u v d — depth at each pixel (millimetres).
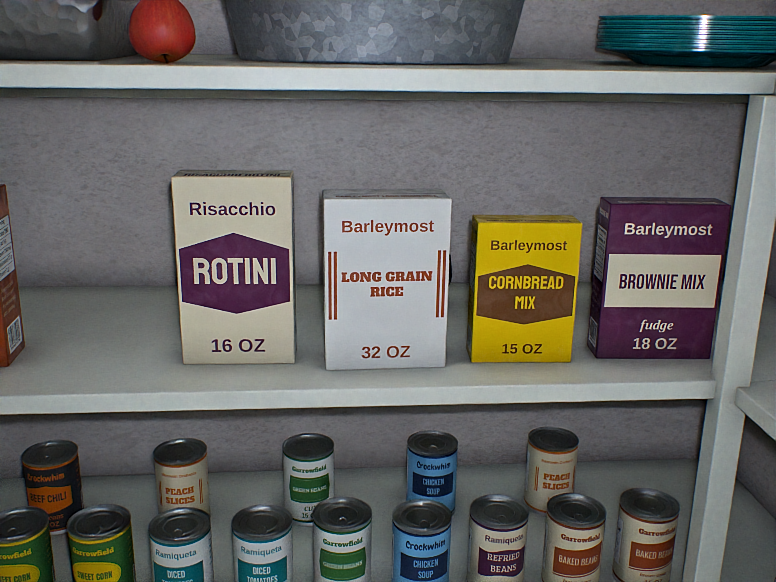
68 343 1035
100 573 1014
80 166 1211
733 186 1304
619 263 977
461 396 930
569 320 983
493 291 968
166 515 1053
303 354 1012
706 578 1012
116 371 953
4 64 788
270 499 1295
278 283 952
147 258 1260
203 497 1214
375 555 1161
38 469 1165
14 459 1338
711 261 979
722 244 973
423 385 928
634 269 980
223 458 1368
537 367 983
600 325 999
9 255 970
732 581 1118
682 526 1241
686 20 913
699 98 1241
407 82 824
